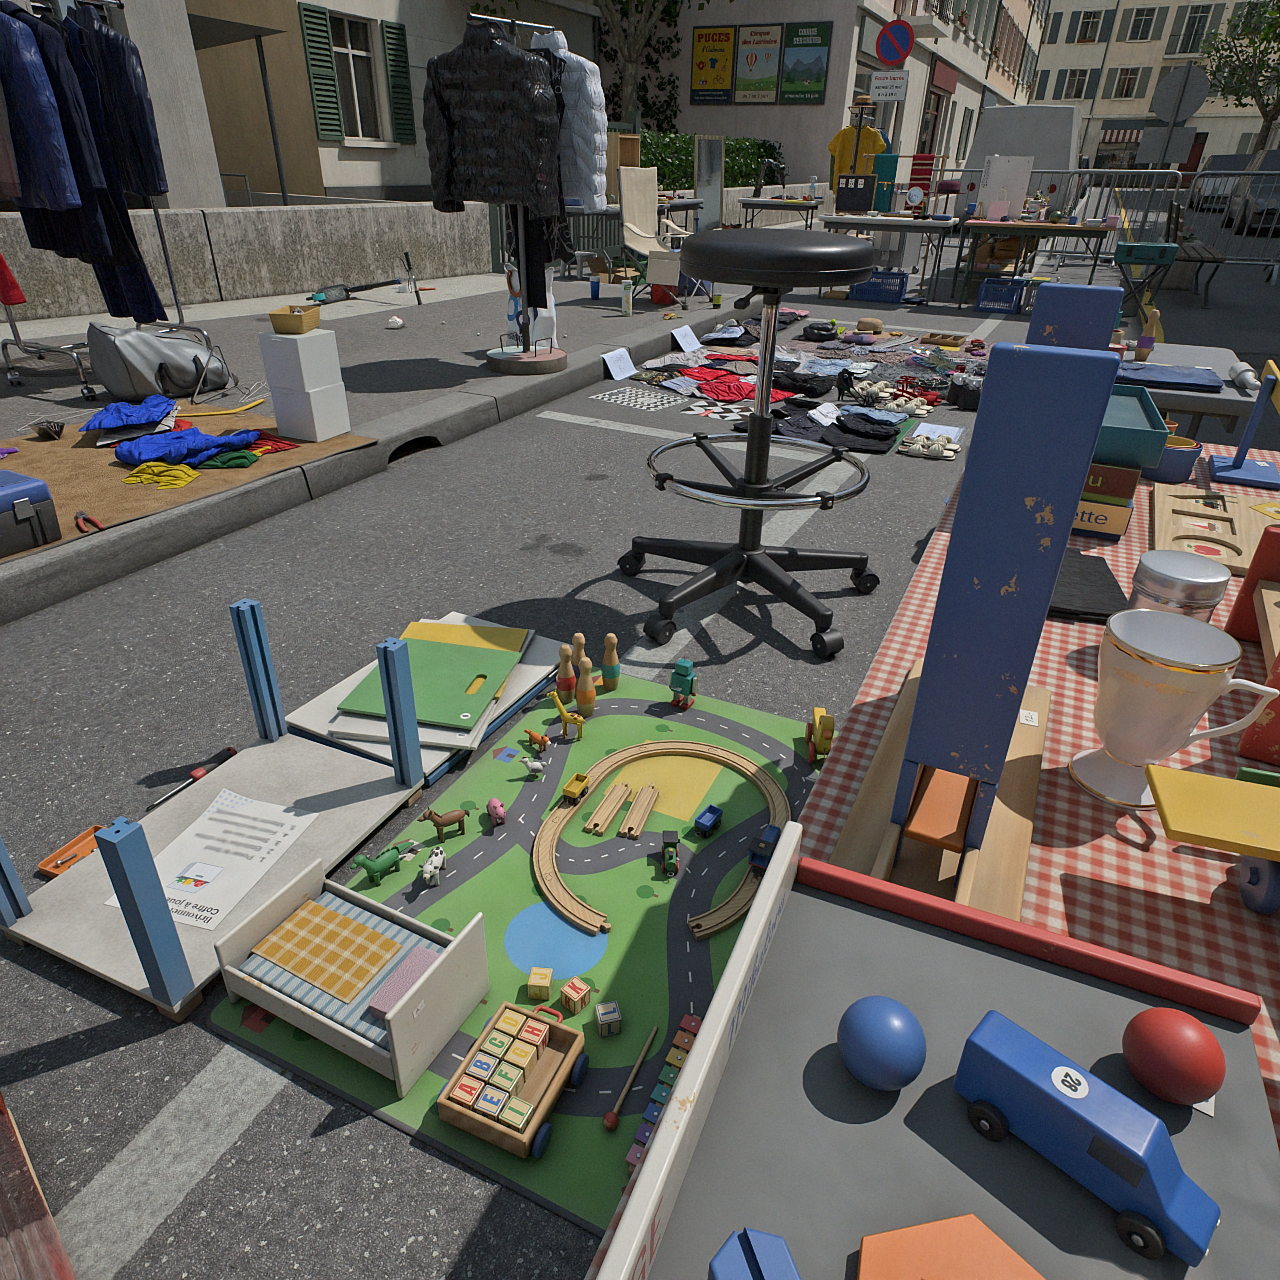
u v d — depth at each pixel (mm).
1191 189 10039
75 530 2636
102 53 3856
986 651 481
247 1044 1280
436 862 1546
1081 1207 290
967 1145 306
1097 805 656
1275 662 678
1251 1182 299
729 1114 314
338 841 1599
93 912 1443
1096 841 621
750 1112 314
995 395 423
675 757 1911
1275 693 587
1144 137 11516
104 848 1150
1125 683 616
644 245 6996
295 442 3484
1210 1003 354
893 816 555
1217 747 727
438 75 4165
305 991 1272
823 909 400
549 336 5089
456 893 1545
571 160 4427
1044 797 663
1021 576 455
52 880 1503
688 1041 1276
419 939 1359
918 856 584
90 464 3174
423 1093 1219
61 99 3599
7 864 1386
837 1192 291
